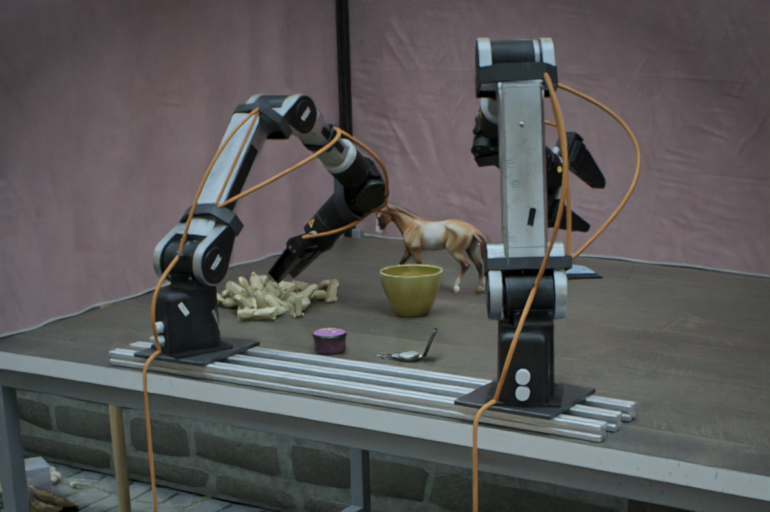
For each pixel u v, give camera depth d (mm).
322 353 1906
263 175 2605
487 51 1516
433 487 3321
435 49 2615
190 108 2378
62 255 2182
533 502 3173
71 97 2125
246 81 2494
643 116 2412
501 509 3230
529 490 3170
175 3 2291
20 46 2002
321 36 2660
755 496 1402
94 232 2249
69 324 2167
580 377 1760
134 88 2248
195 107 2385
